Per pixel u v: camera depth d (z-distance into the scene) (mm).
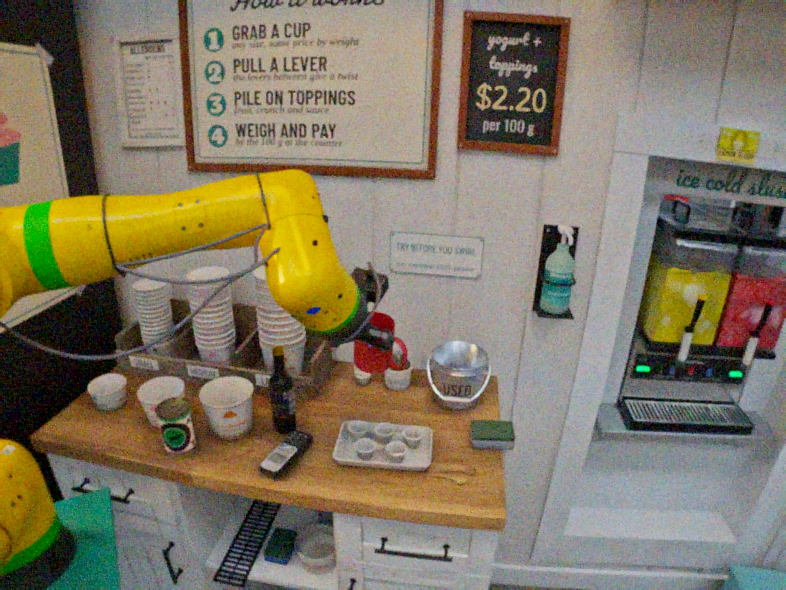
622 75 1015
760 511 1385
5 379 954
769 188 1163
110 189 1270
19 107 934
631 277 1304
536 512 1500
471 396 1144
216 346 1197
